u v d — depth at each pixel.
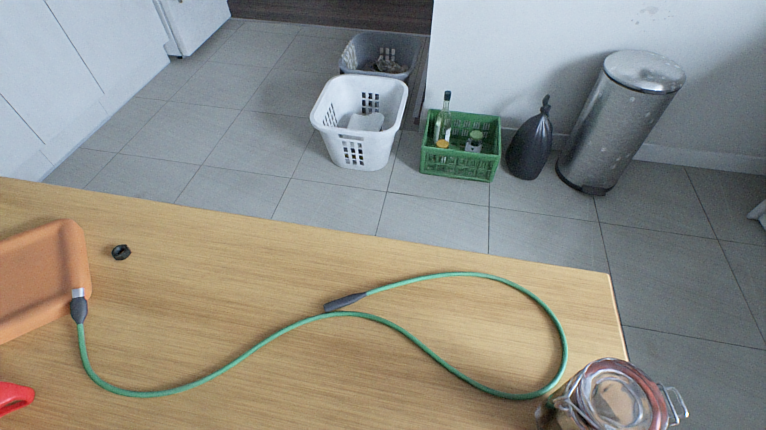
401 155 1.852
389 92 1.838
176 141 1.927
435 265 0.405
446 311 0.371
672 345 1.245
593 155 1.547
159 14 2.214
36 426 0.308
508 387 0.326
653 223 1.575
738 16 1.320
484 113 1.810
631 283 1.394
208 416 0.312
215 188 1.712
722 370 1.194
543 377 0.331
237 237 0.430
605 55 1.504
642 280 1.401
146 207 0.460
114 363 0.340
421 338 0.354
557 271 0.400
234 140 1.930
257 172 1.779
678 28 1.383
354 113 1.949
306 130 1.980
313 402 0.319
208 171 1.784
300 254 0.415
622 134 1.433
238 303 0.378
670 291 1.372
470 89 1.730
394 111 1.876
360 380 0.330
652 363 1.208
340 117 1.921
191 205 1.647
